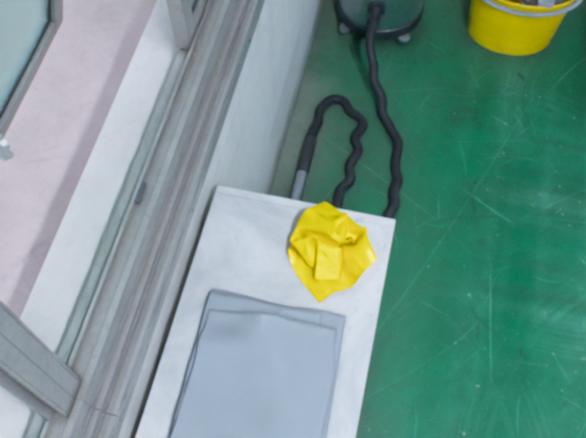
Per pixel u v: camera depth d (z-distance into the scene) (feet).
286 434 4.059
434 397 6.741
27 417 3.940
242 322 4.397
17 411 3.969
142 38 5.286
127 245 4.190
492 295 7.217
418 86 8.475
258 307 4.478
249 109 5.906
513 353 6.932
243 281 4.624
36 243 5.856
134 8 7.065
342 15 8.675
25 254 5.810
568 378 6.810
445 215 7.655
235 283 4.618
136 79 5.086
